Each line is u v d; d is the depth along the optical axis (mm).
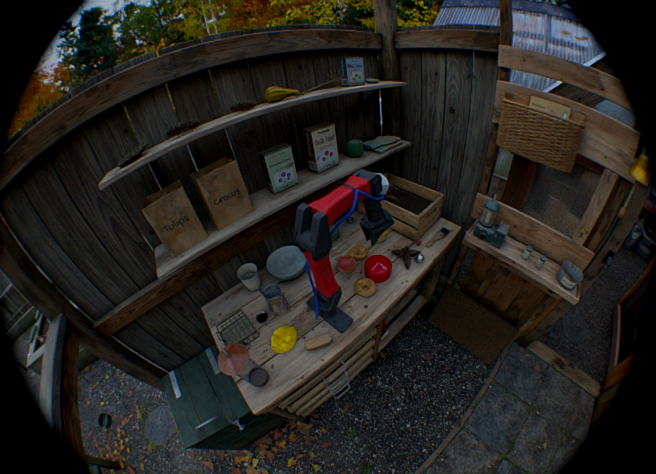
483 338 1222
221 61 551
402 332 1564
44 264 407
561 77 381
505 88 580
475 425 923
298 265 1045
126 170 423
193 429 677
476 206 965
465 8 1466
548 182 763
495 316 1140
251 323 844
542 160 545
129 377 1360
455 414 1021
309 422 1151
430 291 1500
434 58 794
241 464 931
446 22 1621
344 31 738
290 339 759
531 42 1027
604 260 577
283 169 794
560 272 618
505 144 648
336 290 746
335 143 895
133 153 430
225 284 1019
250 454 985
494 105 657
